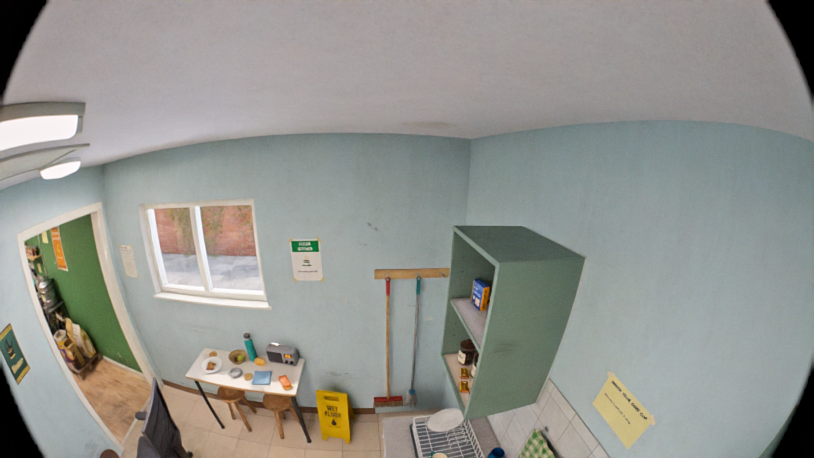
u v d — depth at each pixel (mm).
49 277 1159
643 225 487
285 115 854
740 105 128
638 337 470
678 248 378
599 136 619
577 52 255
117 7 65
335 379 2022
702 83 162
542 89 451
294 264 1712
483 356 729
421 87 549
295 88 525
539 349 764
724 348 209
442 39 297
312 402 2073
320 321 1853
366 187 1651
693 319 313
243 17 194
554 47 261
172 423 1018
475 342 809
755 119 117
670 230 402
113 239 1390
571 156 758
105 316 1525
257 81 434
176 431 1022
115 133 494
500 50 309
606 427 489
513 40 270
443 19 242
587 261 699
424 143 1627
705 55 108
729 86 117
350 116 958
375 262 1790
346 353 1960
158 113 472
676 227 385
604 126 592
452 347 1171
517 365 767
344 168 1600
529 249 761
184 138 1045
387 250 1779
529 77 398
